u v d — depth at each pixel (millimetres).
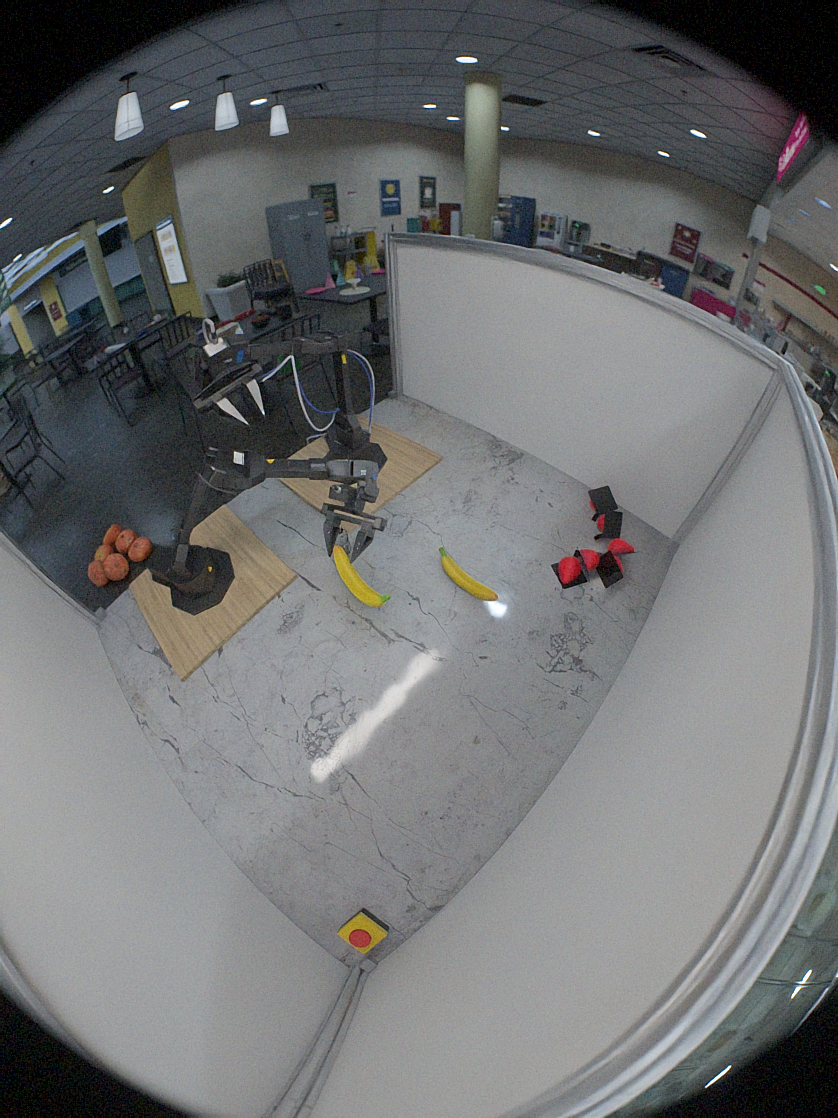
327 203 4516
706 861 144
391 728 739
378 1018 223
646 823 256
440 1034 144
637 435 881
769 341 2270
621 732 512
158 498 2334
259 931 389
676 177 3243
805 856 65
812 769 93
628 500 1045
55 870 167
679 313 571
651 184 3792
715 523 672
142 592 904
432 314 1051
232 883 477
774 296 3804
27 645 438
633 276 3457
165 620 856
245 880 522
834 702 104
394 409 1364
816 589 171
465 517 1052
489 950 265
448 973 266
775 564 307
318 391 3002
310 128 2930
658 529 1023
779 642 230
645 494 984
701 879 134
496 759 698
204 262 3844
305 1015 229
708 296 3895
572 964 155
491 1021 135
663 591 855
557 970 159
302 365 2396
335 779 677
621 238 5414
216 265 4040
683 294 5487
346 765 694
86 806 320
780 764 143
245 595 900
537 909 282
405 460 1166
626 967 112
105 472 2594
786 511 325
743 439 628
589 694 765
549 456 1160
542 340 882
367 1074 97
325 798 653
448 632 861
